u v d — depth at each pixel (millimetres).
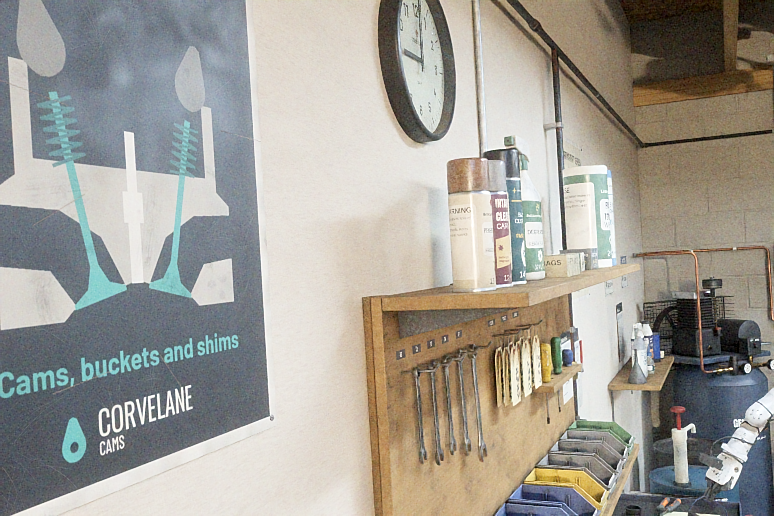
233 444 847
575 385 2395
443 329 1342
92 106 678
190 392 780
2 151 591
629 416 3950
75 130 659
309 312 1014
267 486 904
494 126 1884
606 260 2067
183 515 766
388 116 1288
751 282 4686
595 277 1529
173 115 777
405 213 1334
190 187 796
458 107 1634
